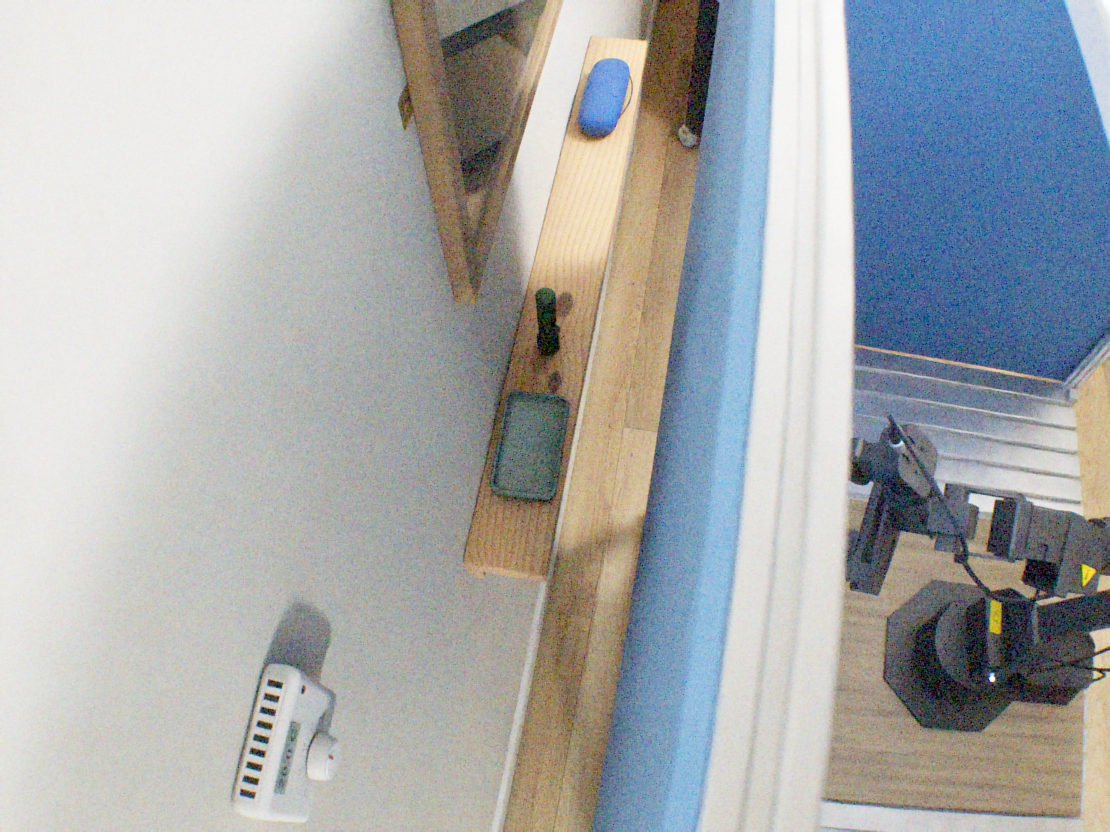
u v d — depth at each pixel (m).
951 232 1.034
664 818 0.127
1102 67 0.193
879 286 1.165
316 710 0.465
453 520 0.878
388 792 0.748
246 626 0.411
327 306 0.461
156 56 0.261
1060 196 0.928
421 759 0.877
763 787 0.133
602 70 1.243
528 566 0.945
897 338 1.265
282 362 0.415
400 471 0.657
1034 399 1.262
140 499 0.302
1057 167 0.890
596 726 1.832
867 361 1.289
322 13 0.381
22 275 0.218
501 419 1.026
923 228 1.041
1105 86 0.191
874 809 0.998
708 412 0.180
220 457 0.363
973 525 0.665
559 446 0.990
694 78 2.309
